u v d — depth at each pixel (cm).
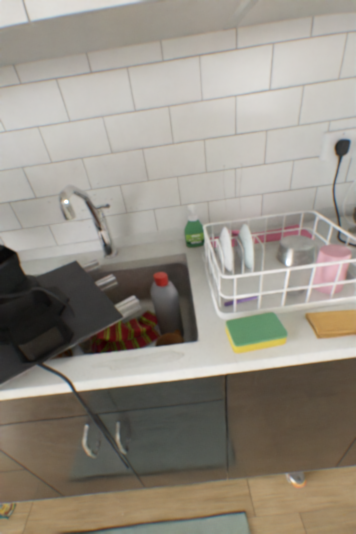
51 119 70.8
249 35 62.8
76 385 47.6
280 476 98.2
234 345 46.5
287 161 80.8
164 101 69.8
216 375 51.4
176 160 78.9
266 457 80.2
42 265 91.0
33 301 55.7
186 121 72.8
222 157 79.1
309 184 85.5
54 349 48.8
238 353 47.4
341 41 64.4
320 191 87.1
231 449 74.7
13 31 43.3
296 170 82.6
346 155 77.1
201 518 90.5
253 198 87.4
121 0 36.8
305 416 64.7
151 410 58.5
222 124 73.8
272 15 56.4
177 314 72.4
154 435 66.3
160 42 62.7
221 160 79.6
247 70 66.8
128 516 94.1
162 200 86.1
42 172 78.7
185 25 54.3
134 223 90.4
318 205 90.1
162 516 92.8
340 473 96.6
